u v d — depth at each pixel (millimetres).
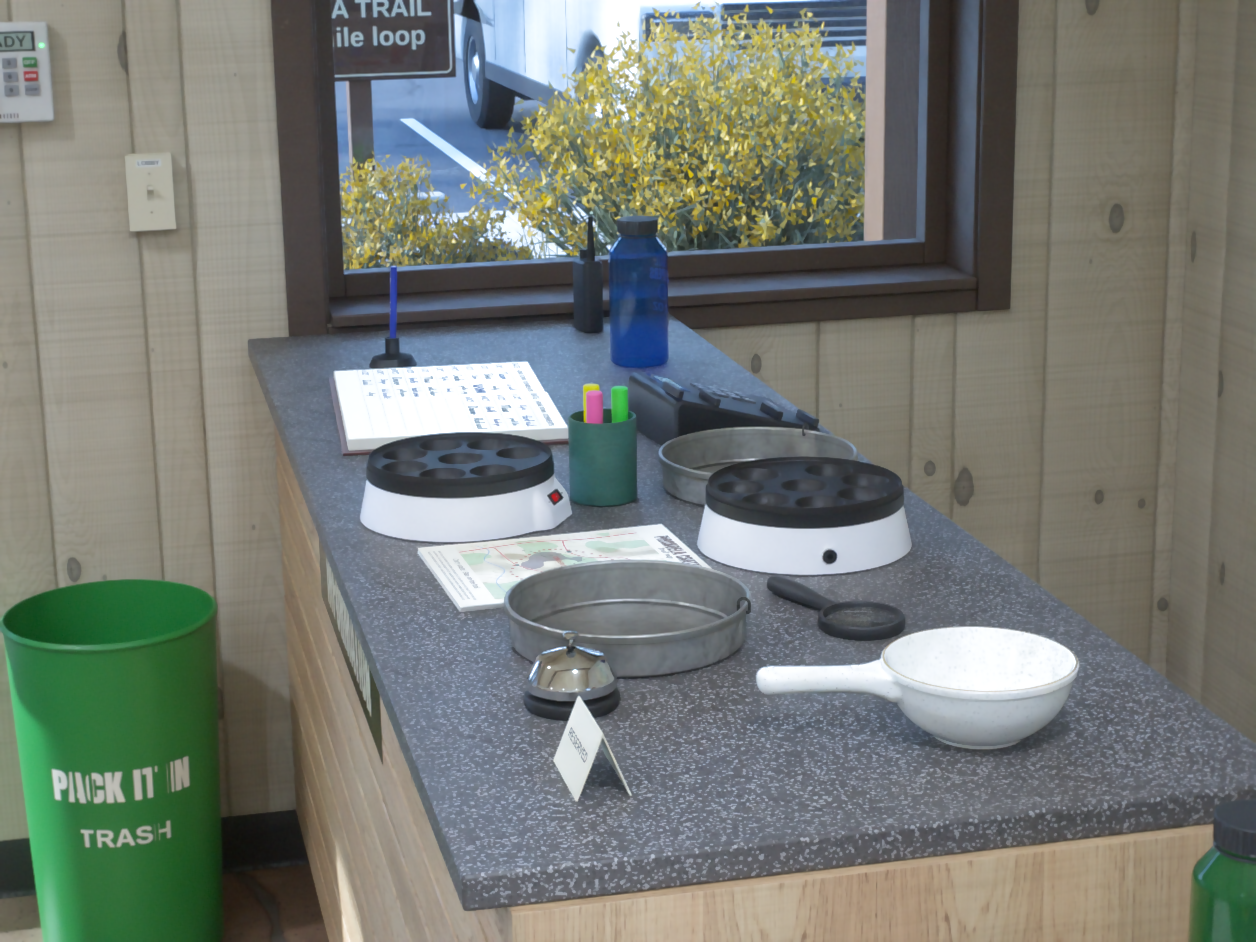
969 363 3983
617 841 1769
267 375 3392
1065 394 4041
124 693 3388
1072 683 1930
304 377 3375
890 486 2497
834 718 2014
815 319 3880
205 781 3525
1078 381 4041
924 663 2022
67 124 3531
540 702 2027
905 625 2253
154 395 3667
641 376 3018
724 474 2556
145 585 3662
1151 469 4118
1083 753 1928
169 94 3555
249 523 3755
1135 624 4190
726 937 1766
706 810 1824
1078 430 4065
